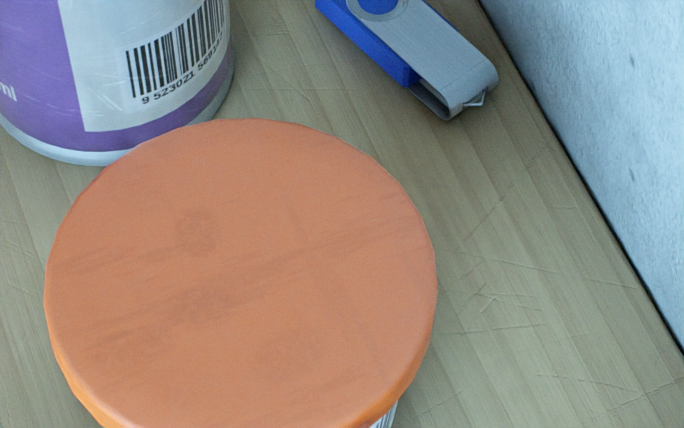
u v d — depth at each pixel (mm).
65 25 368
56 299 320
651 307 393
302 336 315
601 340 388
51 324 317
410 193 410
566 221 406
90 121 398
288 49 435
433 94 423
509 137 420
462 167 415
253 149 339
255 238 327
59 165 414
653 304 398
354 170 337
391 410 340
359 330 316
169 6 375
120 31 373
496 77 421
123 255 325
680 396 380
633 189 387
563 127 418
